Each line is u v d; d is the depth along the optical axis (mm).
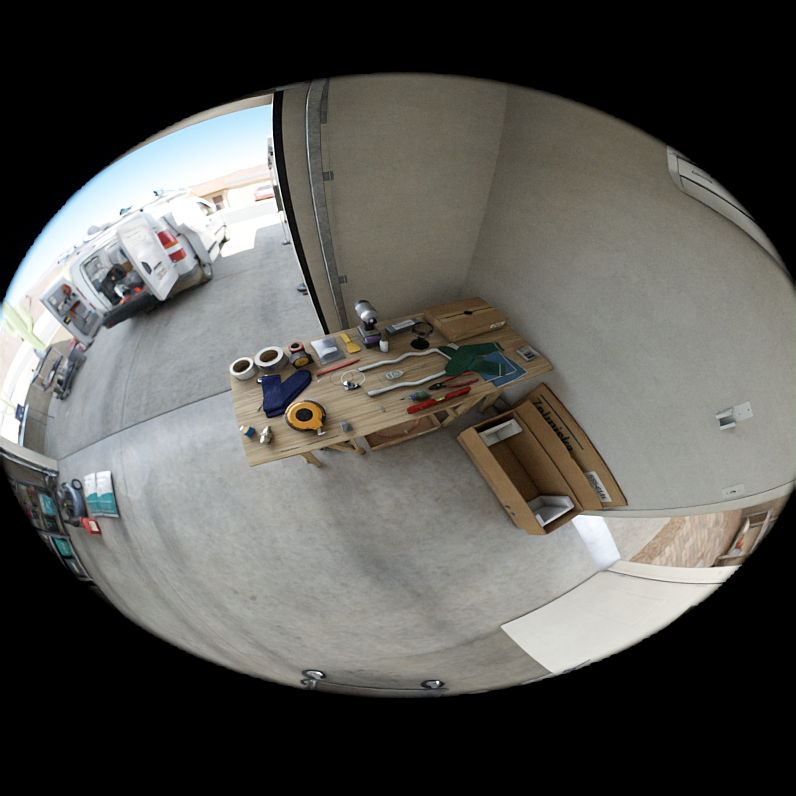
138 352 1913
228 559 921
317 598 828
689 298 323
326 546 1093
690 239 194
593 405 870
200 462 1328
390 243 876
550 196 482
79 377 1655
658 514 528
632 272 456
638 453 680
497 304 1156
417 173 533
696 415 413
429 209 736
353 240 801
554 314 864
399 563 1047
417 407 784
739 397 242
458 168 525
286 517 1185
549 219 576
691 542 687
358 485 1344
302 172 411
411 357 947
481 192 675
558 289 773
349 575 975
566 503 1004
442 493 1329
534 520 936
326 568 994
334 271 830
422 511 1260
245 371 832
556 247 650
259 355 862
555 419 1101
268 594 787
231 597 686
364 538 1144
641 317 518
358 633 622
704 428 382
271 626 547
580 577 850
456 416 1388
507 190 600
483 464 1213
